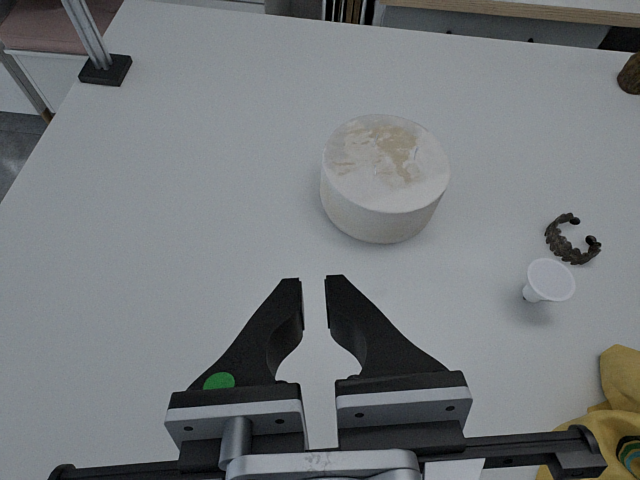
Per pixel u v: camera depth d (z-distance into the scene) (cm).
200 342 42.4
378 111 60.5
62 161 53.3
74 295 44.3
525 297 45.5
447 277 47.4
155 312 43.8
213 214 50.3
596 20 72.4
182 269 46.4
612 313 46.1
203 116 58.4
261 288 45.7
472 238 50.2
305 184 53.2
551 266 43.2
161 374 40.7
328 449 13.4
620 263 49.4
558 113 62.0
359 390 12.9
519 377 42.1
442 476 12.6
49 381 39.9
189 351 41.9
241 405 12.7
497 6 71.8
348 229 48.3
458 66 66.5
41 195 50.5
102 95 59.6
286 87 62.2
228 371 14.9
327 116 59.5
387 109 60.8
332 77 63.8
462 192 53.7
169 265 46.6
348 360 42.2
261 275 46.5
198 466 12.7
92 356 41.2
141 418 38.6
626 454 36.6
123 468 13.2
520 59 68.1
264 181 53.1
